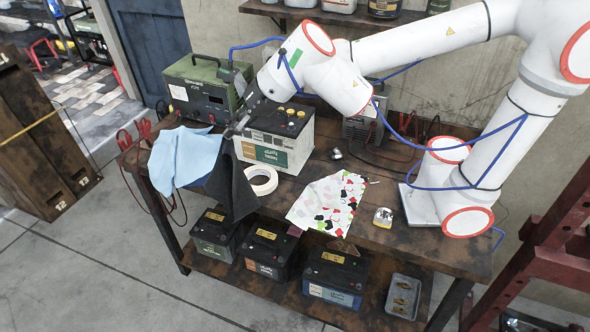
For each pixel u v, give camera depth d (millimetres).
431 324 1163
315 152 1238
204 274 1816
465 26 631
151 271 1830
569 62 502
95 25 3156
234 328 1604
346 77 608
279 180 1133
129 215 2121
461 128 1196
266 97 659
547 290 1599
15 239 1989
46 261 1878
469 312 1607
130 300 1709
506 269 1200
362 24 966
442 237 958
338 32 1183
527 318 1447
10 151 1784
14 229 2044
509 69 1045
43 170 1967
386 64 686
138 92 3058
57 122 2025
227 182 818
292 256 1582
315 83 607
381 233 970
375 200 1064
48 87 3344
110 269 1840
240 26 1318
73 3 3677
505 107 625
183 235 2005
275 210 1040
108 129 2801
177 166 1102
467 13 630
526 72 565
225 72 648
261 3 1100
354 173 1155
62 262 1873
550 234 948
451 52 1080
